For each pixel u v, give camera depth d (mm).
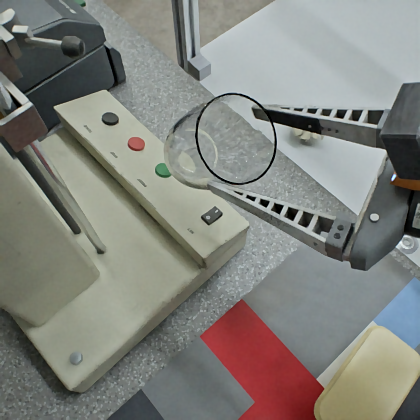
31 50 608
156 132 745
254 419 555
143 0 2171
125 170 594
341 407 510
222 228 575
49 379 573
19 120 321
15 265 412
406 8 1143
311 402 564
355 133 358
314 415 558
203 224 571
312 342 597
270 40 1086
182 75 800
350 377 524
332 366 584
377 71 1048
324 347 594
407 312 617
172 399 563
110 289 565
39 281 464
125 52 821
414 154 247
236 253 653
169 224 559
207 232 565
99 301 558
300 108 376
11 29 334
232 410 559
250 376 577
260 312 613
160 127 749
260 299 621
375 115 355
